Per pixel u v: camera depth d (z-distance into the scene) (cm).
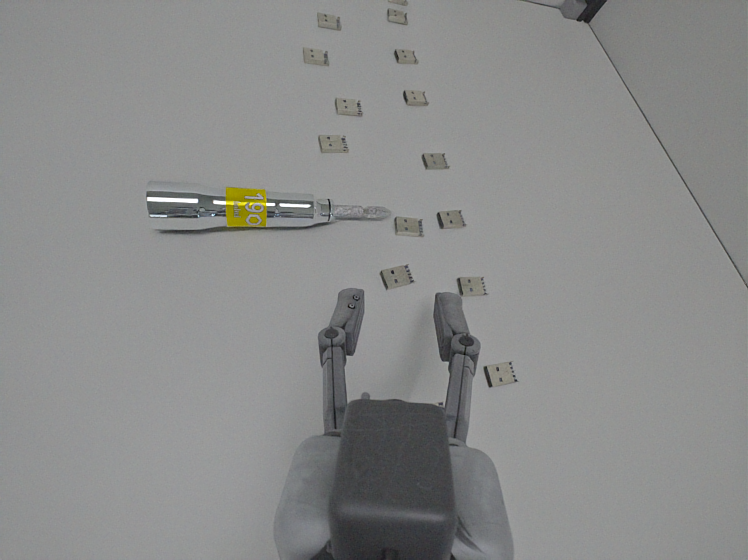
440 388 18.9
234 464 15.1
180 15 24.6
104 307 16.1
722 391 24.4
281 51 25.9
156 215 16.4
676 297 26.9
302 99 24.6
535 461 18.7
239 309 17.7
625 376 22.6
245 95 23.3
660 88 35.2
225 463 15.0
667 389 23.1
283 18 27.4
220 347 16.8
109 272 16.7
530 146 29.5
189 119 21.4
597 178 30.2
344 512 5.8
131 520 13.5
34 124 18.6
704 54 31.6
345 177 22.9
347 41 28.5
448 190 24.9
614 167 31.6
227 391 16.1
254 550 14.1
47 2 22.0
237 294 18.0
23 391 14.1
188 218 17.0
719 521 20.3
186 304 17.1
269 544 14.3
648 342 24.3
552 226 26.3
